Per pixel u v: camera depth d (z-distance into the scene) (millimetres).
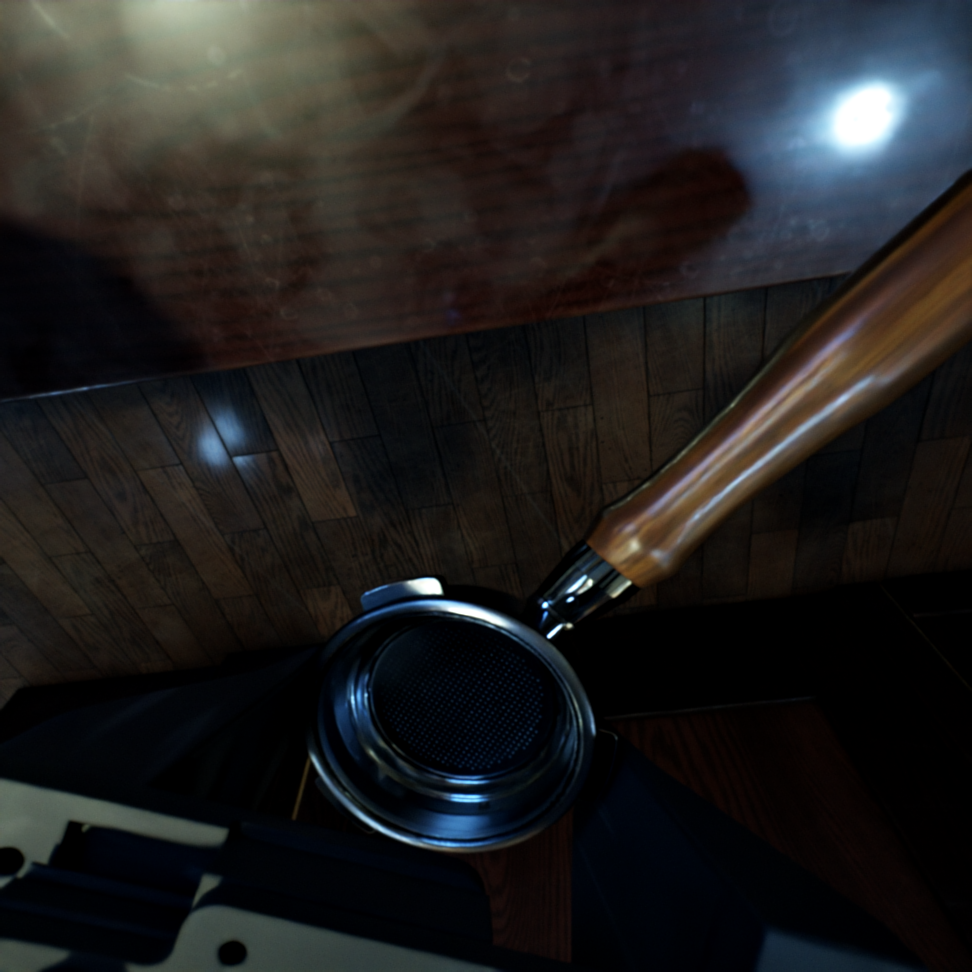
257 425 951
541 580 1136
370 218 202
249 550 1096
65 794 70
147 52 178
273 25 174
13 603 1173
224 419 945
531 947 750
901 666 972
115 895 67
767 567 1118
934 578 1114
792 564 1114
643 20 173
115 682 1282
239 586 1146
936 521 1057
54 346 227
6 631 1217
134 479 1009
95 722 87
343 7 172
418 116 186
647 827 111
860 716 923
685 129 188
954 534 1073
